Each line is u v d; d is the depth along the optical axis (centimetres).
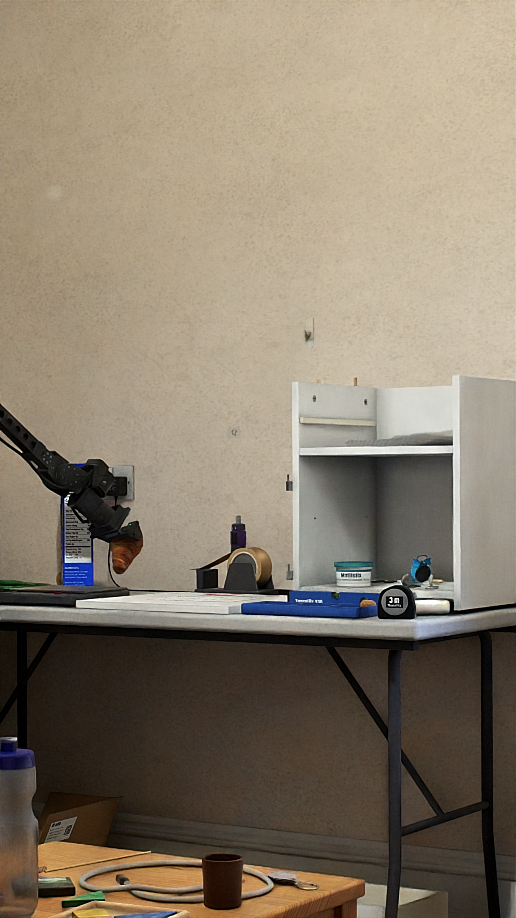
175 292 473.8
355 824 445.0
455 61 432.1
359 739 444.6
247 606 388.6
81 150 490.0
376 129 443.1
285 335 456.3
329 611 378.5
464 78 430.9
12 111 502.6
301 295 453.9
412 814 436.9
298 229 454.5
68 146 492.3
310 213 452.7
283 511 456.3
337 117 448.8
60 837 438.1
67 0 492.9
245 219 462.7
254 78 461.5
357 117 445.9
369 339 443.8
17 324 501.2
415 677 436.7
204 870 246.9
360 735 444.5
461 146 431.2
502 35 425.8
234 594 429.6
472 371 429.4
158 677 475.9
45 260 496.2
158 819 474.7
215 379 467.1
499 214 426.0
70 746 490.8
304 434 409.5
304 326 453.4
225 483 465.3
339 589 401.8
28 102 499.7
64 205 492.9
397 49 440.2
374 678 442.5
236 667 463.3
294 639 386.3
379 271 442.5
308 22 453.3
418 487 429.3
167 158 475.3
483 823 413.2
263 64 460.1
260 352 460.1
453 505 386.9
